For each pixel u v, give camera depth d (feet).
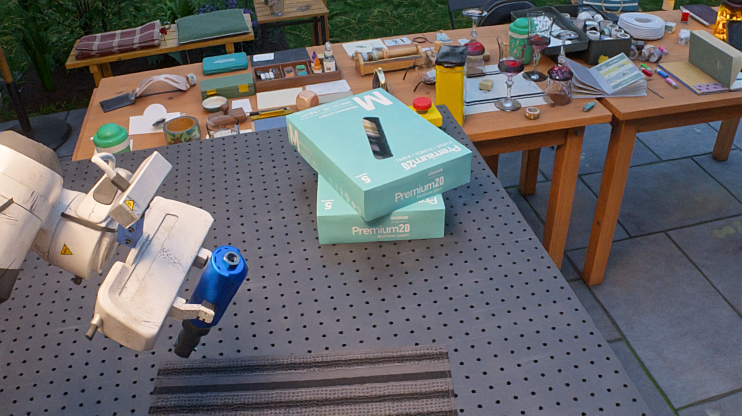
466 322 3.041
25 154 1.883
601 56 6.564
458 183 3.600
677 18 7.847
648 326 6.864
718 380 6.204
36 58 11.760
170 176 4.182
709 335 6.697
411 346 2.922
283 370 2.833
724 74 6.132
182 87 6.417
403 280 3.296
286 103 6.132
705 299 7.148
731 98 6.026
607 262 7.756
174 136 5.477
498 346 2.910
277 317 3.114
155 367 2.872
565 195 6.475
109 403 2.707
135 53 10.048
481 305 3.128
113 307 2.050
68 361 2.906
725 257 7.717
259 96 6.285
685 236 8.086
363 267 3.389
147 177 2.073
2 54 9.861
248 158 4.333
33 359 2.918
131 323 2.051
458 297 3.180
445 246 3.501
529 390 2.700
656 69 6.492
